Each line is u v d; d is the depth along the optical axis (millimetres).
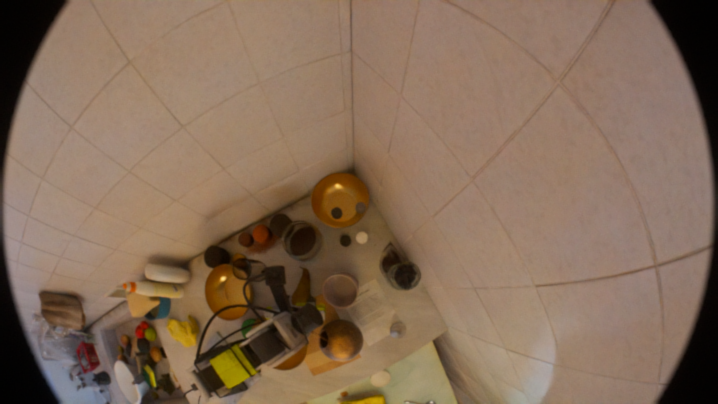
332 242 670
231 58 220
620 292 70
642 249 51
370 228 686
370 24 226
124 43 91
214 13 148
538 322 183
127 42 94
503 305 253
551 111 100
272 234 671
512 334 247
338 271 638
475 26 113
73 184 138
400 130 323
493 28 102
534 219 158
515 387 266
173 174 319
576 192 105
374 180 579
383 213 655
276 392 487
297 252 576
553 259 145
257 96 306
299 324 376
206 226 532
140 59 126
